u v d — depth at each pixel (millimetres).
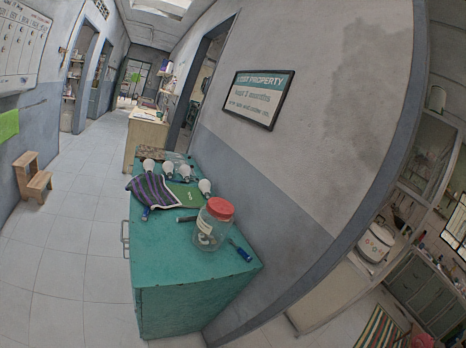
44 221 909
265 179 567
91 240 1071
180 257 431
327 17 352
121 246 1182
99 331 514
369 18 228
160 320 469
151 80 5818
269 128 562
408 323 702
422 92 159
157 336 614
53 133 1523
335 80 361
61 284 618
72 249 896
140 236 439
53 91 1235
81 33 1760
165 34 3465
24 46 435
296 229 431
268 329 904
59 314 440
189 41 2390
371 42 248
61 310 471
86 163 1953
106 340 487
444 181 339
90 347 388
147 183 630
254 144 641
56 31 758
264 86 617
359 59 290
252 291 521
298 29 469
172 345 640
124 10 2060
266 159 575
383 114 253
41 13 395
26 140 917
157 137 2154
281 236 471
